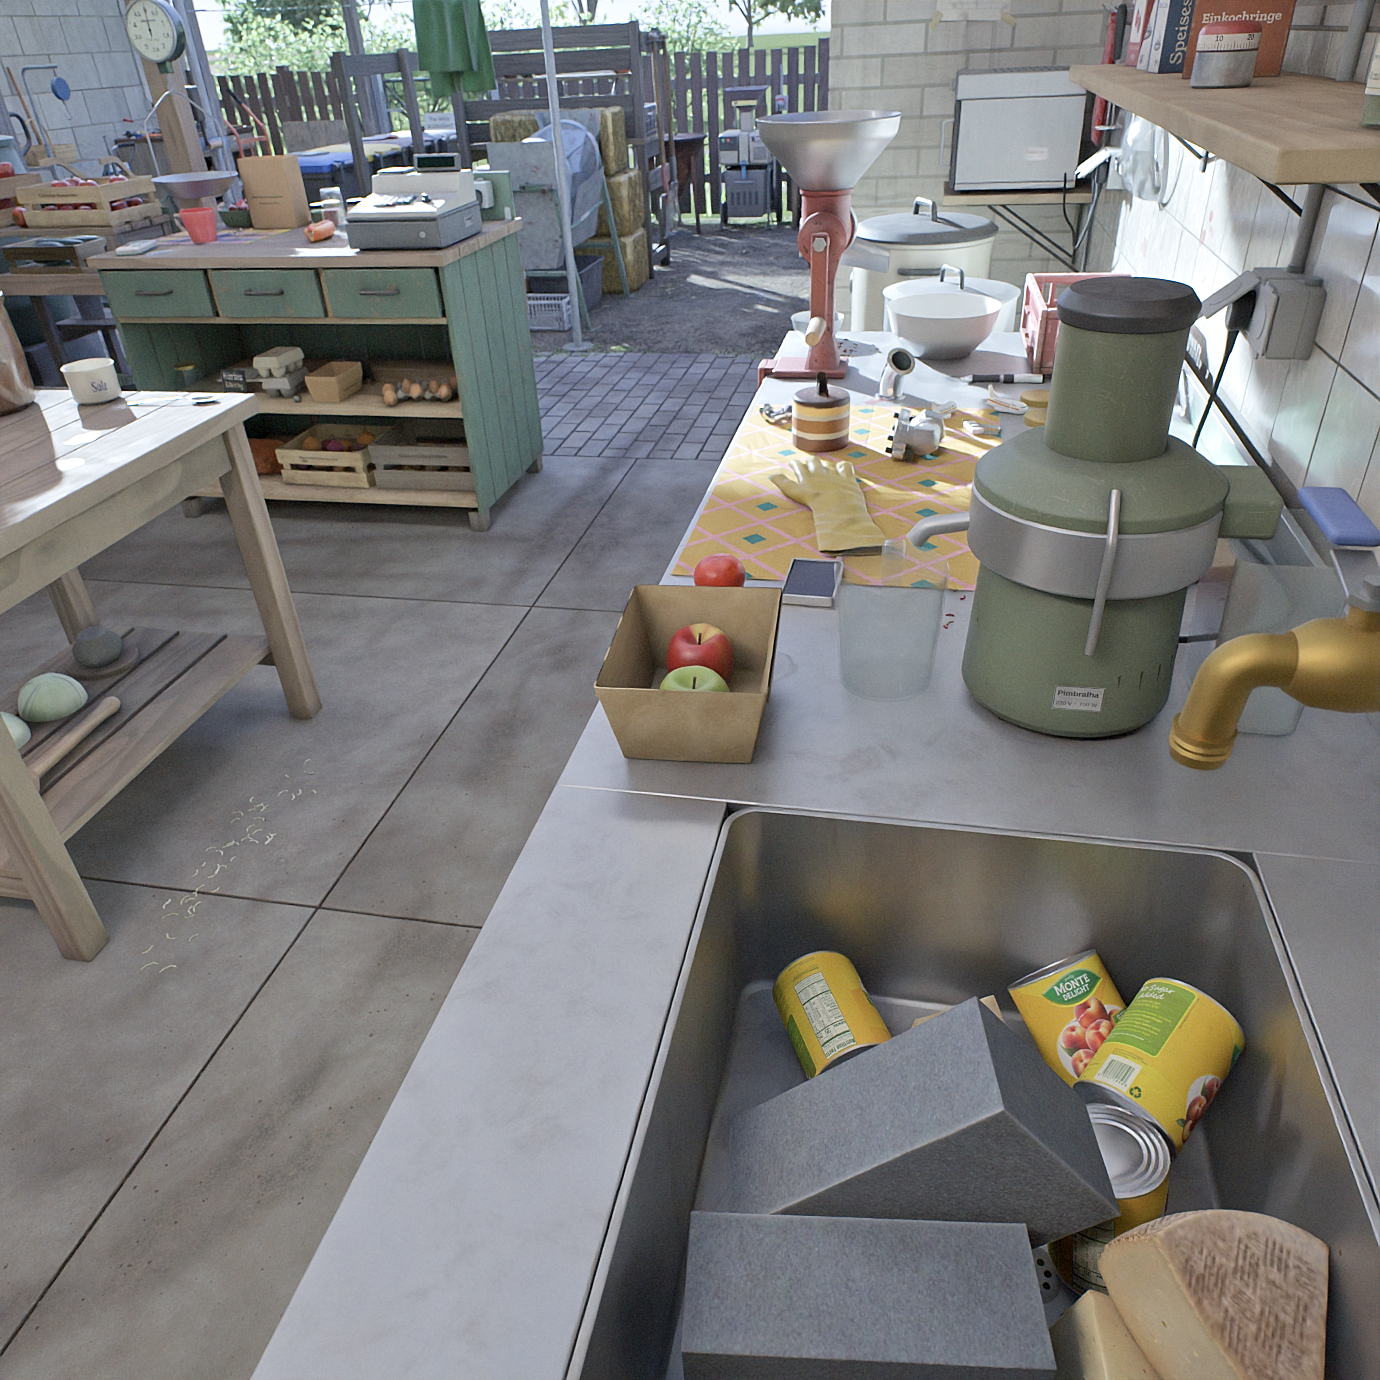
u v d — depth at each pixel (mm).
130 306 3349
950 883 844
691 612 1013
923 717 946
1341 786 836
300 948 1944
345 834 2222
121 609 3186
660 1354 679
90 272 4086
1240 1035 726
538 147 5495
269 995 1851
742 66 8511
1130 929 830
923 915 867
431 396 3452
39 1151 1605
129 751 2152
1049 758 885
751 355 5347
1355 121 762
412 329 3865
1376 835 786
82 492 1796
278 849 2190
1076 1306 614
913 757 895
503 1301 524
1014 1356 554
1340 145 643
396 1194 575
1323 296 1171
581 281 6107
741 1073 866
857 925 888
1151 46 1476
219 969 1909
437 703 2649
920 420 1511
